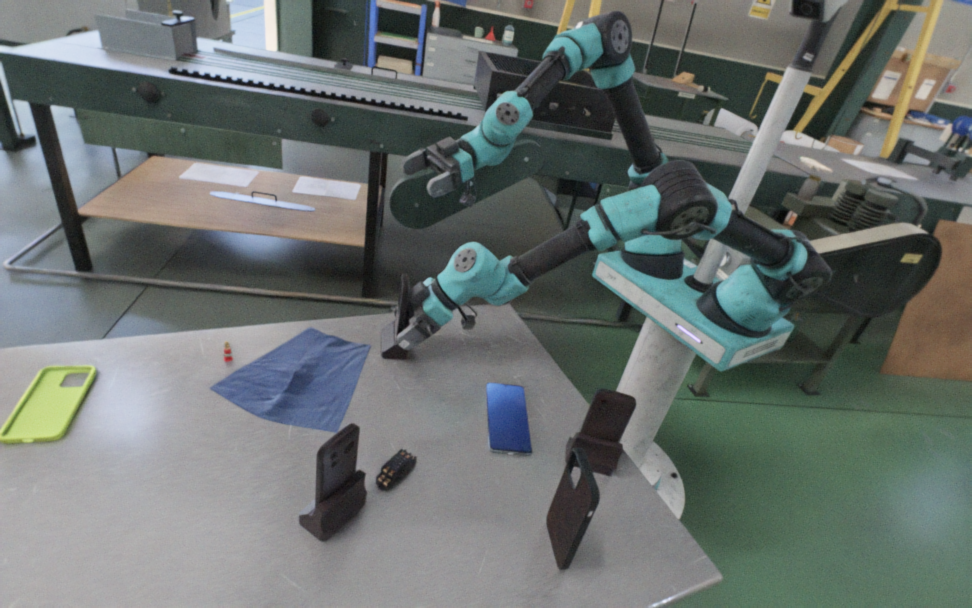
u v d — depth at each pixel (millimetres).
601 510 794
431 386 960
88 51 2076
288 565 642
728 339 1244
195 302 2325
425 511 739
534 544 726
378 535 696
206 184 2739
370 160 2220
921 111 6454
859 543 1845
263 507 700
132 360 882
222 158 2128
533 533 740
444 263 3042
